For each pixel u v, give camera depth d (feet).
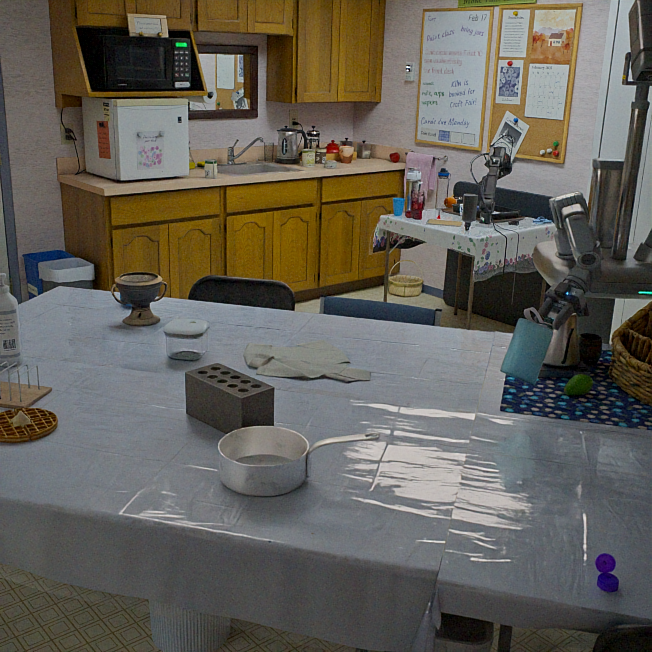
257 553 5.465
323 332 9.526
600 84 14.481
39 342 8.942
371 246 19.834
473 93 17.942
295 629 5.542
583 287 7.588
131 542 5.710
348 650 8.079
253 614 5.609
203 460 6.495
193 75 16.698
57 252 16.883
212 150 18.599
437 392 7.932
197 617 7.784
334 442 6.094
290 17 17.832
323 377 8.214
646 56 8.591
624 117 14.257
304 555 5.376
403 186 20.055
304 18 18.065
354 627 5.408
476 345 9.247
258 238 17.656
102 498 5.909
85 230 16.124
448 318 18.321
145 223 15.919
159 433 6.925
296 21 18.039
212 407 6.997
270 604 5.542
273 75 18.860
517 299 17.693
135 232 15.754
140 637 8.172
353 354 8.862
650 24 8.682
